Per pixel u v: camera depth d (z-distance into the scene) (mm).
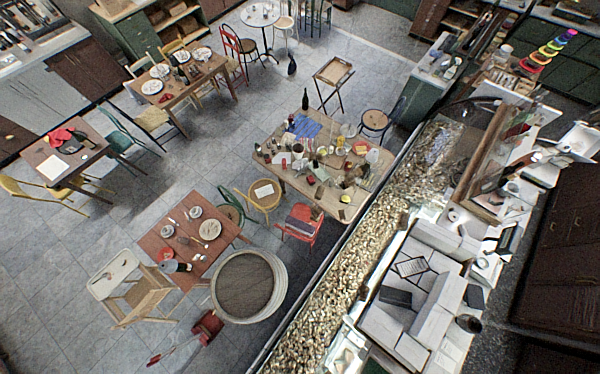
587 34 3075
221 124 3501
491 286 1643
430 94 2743
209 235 2000
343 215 777
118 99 3728
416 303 1313
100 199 2761
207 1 4259
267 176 3112
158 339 2312
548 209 2838
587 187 2484
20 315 2405
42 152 2385
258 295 1708
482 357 2243
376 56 4175
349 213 2093
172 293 2493
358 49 4260
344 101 3700
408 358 1155
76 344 2294
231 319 1603
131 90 3340
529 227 2802
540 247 2527
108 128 3471
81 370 2204
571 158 1965
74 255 2667
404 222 447
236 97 3619
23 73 2803
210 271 2589
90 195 2630
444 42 2900
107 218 2859
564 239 2329
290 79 3921
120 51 3819
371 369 1275
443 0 3673
